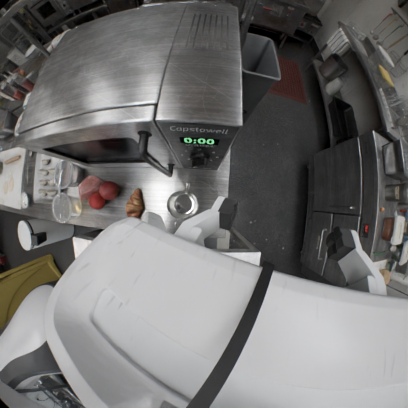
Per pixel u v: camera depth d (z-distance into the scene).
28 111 0.135
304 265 1.424
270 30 1.076
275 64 0.624
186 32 0.153
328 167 0.979
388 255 0.576
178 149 0.270
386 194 0.530
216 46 0.158
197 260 0.054
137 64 0.151
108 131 0.176
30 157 0.398
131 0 0.636
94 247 0.056
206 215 0.083
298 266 1.477
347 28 0.498
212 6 0.150
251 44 0.678
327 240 0.078
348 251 0.059
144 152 0.196
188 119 0.162
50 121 0.145
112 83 0.150
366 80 0.763
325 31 0.957
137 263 0.053
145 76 0.154
